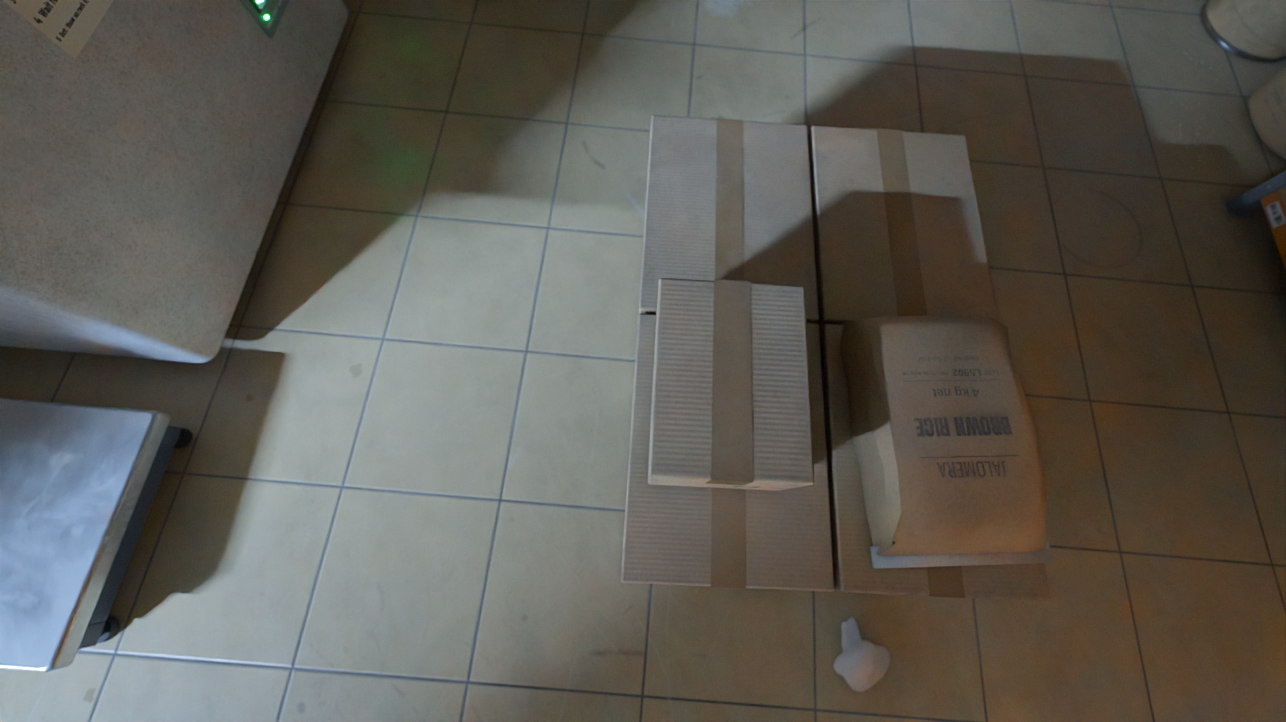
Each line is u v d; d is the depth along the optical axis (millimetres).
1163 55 1497
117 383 1065
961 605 991
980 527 608
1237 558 1041
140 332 891
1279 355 1194
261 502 1001
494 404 1083
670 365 589
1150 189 1336
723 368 590
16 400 935
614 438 1069
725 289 623
